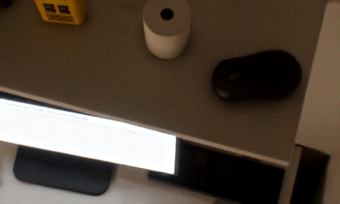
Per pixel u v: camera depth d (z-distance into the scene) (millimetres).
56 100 949
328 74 1274
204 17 979
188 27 900
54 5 919
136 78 956
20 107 1372
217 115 941
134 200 1714
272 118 940
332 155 1732
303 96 948
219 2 985
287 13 980
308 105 1460
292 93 930
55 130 1468
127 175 1731
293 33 972
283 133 934
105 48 968
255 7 982
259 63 919
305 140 1703
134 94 950
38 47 969
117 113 943
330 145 1686
